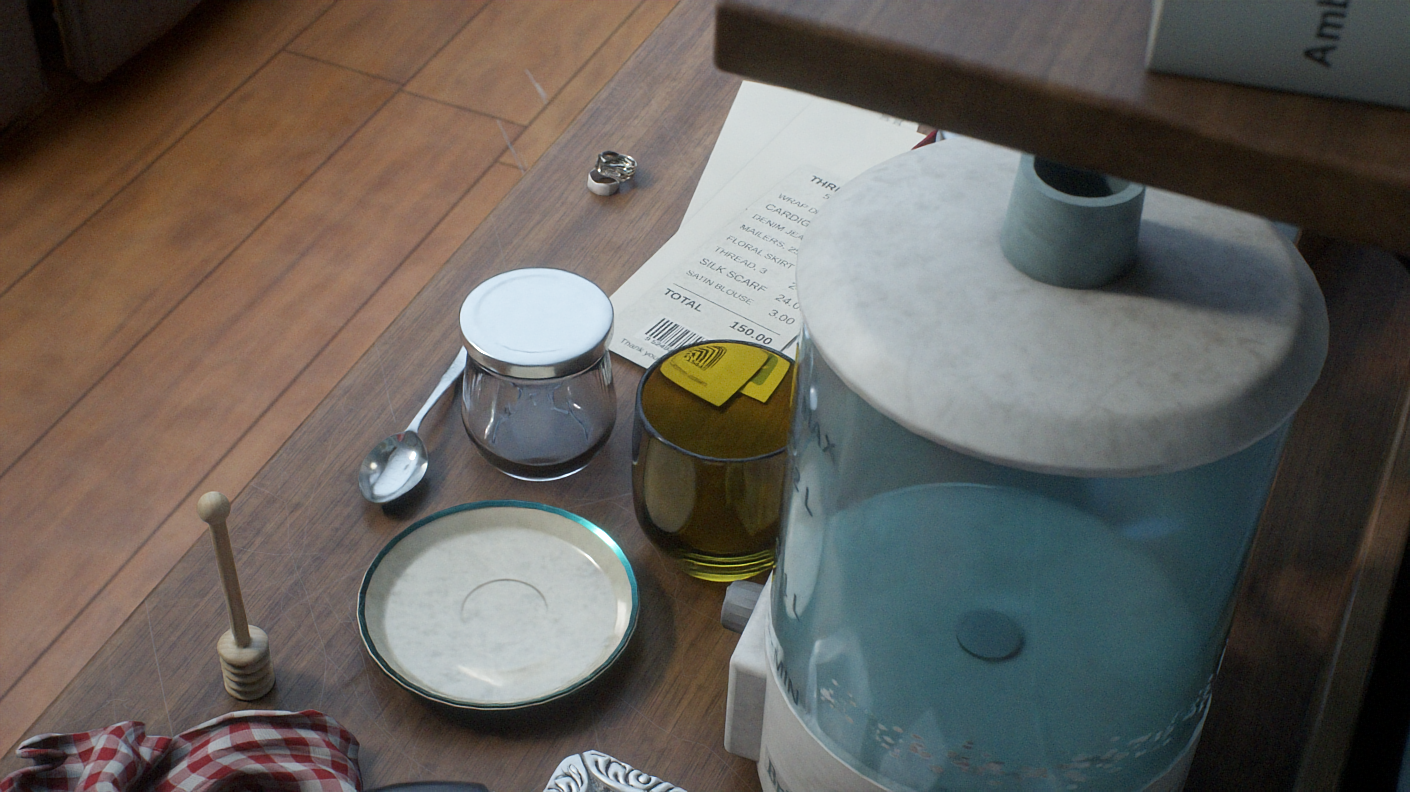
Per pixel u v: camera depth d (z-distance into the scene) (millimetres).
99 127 2581
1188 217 629
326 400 943
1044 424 565
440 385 939
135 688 812
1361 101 417
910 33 432
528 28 2780
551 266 1022
